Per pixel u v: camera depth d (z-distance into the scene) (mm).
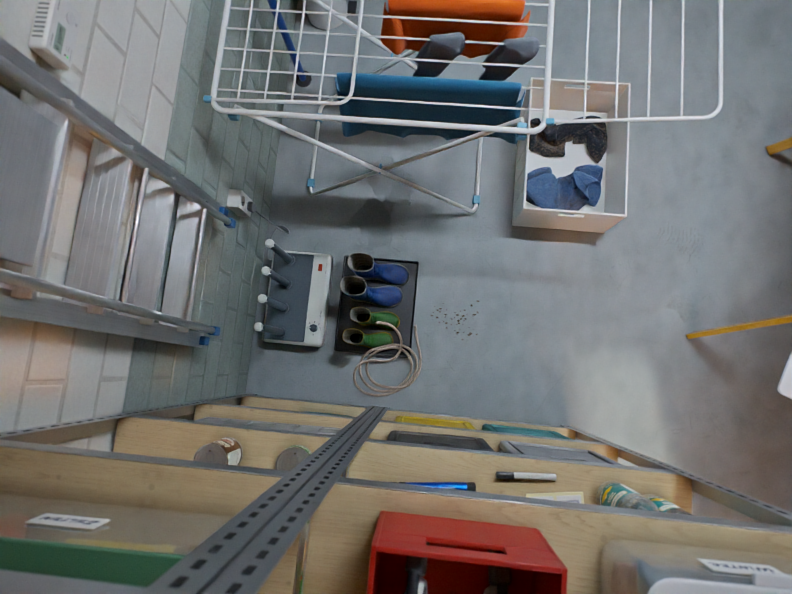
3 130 808
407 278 2310
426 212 2387
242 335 2193
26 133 853
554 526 787
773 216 2309
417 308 2321
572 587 772
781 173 2336
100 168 1121
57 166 922
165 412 1546
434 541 696
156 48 1357
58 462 836
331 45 2537
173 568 440
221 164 1831
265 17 2144
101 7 1129
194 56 1564
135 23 1256
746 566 667
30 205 875
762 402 2192
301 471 852
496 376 2260
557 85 2216
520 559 645
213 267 1836
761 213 2313
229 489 817
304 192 2429
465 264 2341
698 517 809
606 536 781
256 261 2290
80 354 1158
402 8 1580
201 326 1546
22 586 390
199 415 1743
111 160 1129
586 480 1224
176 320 1384
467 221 2371
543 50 2481
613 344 2257
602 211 2336
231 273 2016
